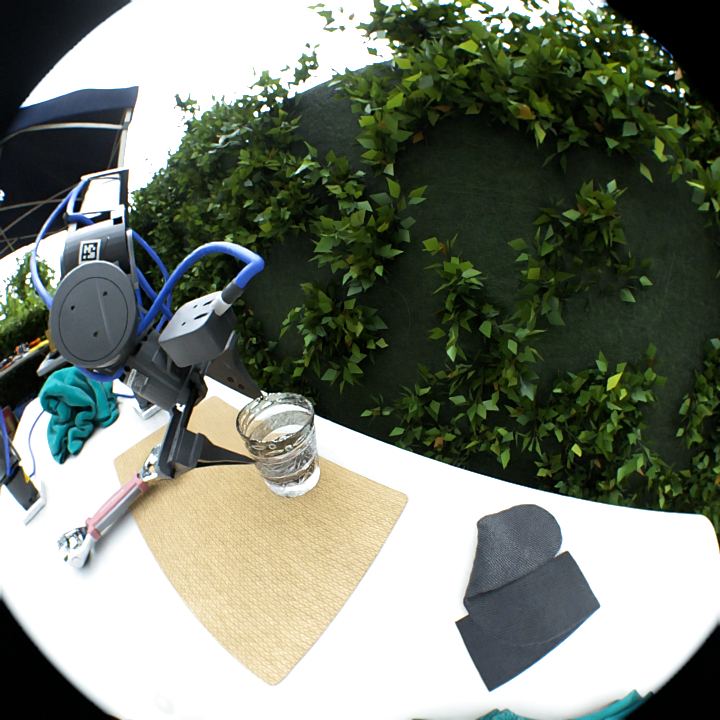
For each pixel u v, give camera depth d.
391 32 0.180
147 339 0.147
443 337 0.532
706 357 0.178
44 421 0.263
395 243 0.463
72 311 0.066
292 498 0.256
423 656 0.103
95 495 0.182
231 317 0.158
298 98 0.392
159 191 0.805
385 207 0.403
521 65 0.136
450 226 0.424
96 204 0.108
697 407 0.197
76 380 0.271
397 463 0.311
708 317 0.155
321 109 0.402
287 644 0.109
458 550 0.197
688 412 0.231
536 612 0.113
